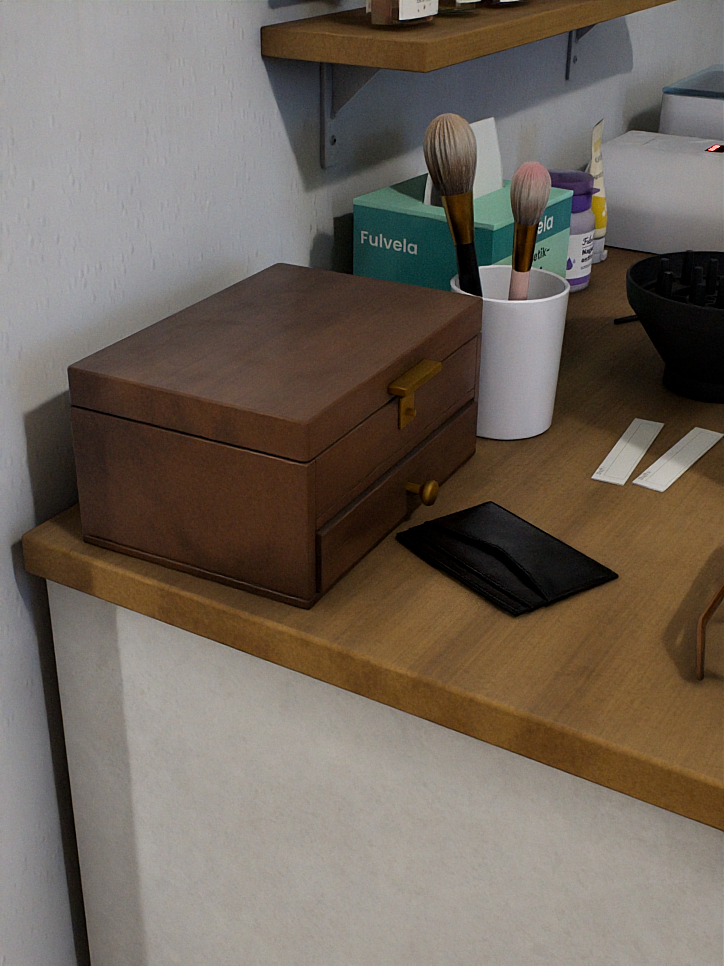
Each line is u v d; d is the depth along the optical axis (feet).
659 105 4.904
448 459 2.472
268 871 2.364
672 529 2.350
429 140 2.539
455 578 2.175
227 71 2.576
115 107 2.322
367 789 2.137
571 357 3.130
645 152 3.955
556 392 2.931
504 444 2.676
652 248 3.904
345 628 2.046
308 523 2.018
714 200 3.777
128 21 2.298
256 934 2.459
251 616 2.080
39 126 2.173
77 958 2.884
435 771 2.036
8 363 2.244
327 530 2.064
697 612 2.098
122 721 2.423
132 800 2.505
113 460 2.168
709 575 2.204
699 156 3.894
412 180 3.129
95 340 2.427
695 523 2.371
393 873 2.183
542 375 2.637
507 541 2.267
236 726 2.253
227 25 2.541
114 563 2.224
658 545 2.296
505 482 2.517
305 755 2.186
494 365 2.609
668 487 2.503
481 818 2.023
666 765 1.755
